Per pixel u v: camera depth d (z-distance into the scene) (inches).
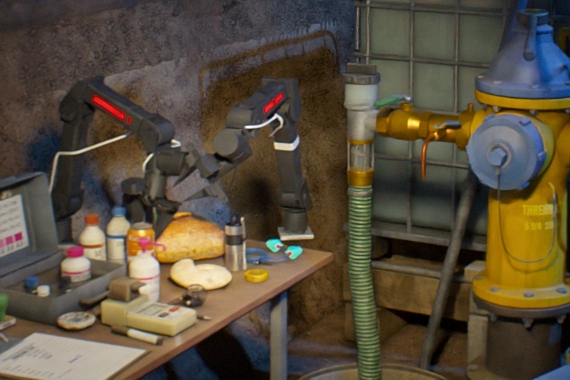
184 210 186.33
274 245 135.21
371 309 143.18
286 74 217.89
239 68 207.10
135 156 181.42
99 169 172.88
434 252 204.07
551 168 129.92
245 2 208.87
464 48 180.48
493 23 178.26
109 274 120.52
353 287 143.02
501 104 128.53
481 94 130.62
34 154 160.74
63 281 117.90
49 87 165.37
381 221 192.20
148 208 138.73
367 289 142.89
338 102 232.38
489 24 178.52
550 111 129.22
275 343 129.45
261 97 128.90
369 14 185.10
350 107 139.76
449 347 189.91
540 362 133.17
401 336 193.96
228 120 125.00
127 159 179.49
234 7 207.02
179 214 133.96
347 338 191.84
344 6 239.38
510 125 125.60
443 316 185.98
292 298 197.32
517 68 128.92
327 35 231.33
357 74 140.03
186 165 124.98
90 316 114.10
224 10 204.64
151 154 128.87
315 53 227.35
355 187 141.32
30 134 160.83
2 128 157.21
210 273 123.70
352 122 140.28
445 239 184.20
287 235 139.55
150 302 116.07
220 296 121.99
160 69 186.58
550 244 131.59
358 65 140.48
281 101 132.20
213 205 192.00
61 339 110.50
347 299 192.18
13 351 107.81
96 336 111.86
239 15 207.89
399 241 206.39
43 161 161.96
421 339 192.87
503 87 128.22
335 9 235.90
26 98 161.26
